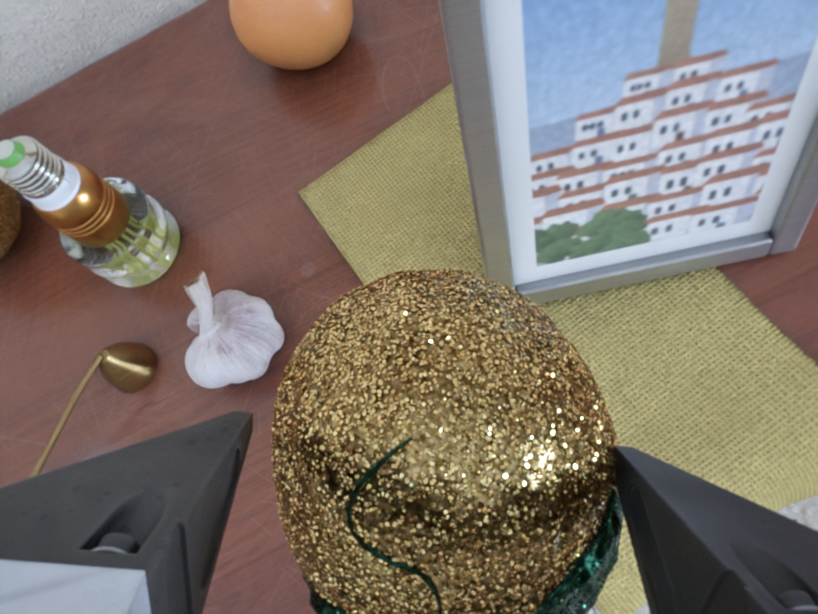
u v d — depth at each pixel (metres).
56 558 0.086
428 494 0.124
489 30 0.226
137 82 0.477
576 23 0.228
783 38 0.243
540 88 0.248
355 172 0.414
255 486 0.367
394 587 0.130
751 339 0.338
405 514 0.125
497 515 0.125
